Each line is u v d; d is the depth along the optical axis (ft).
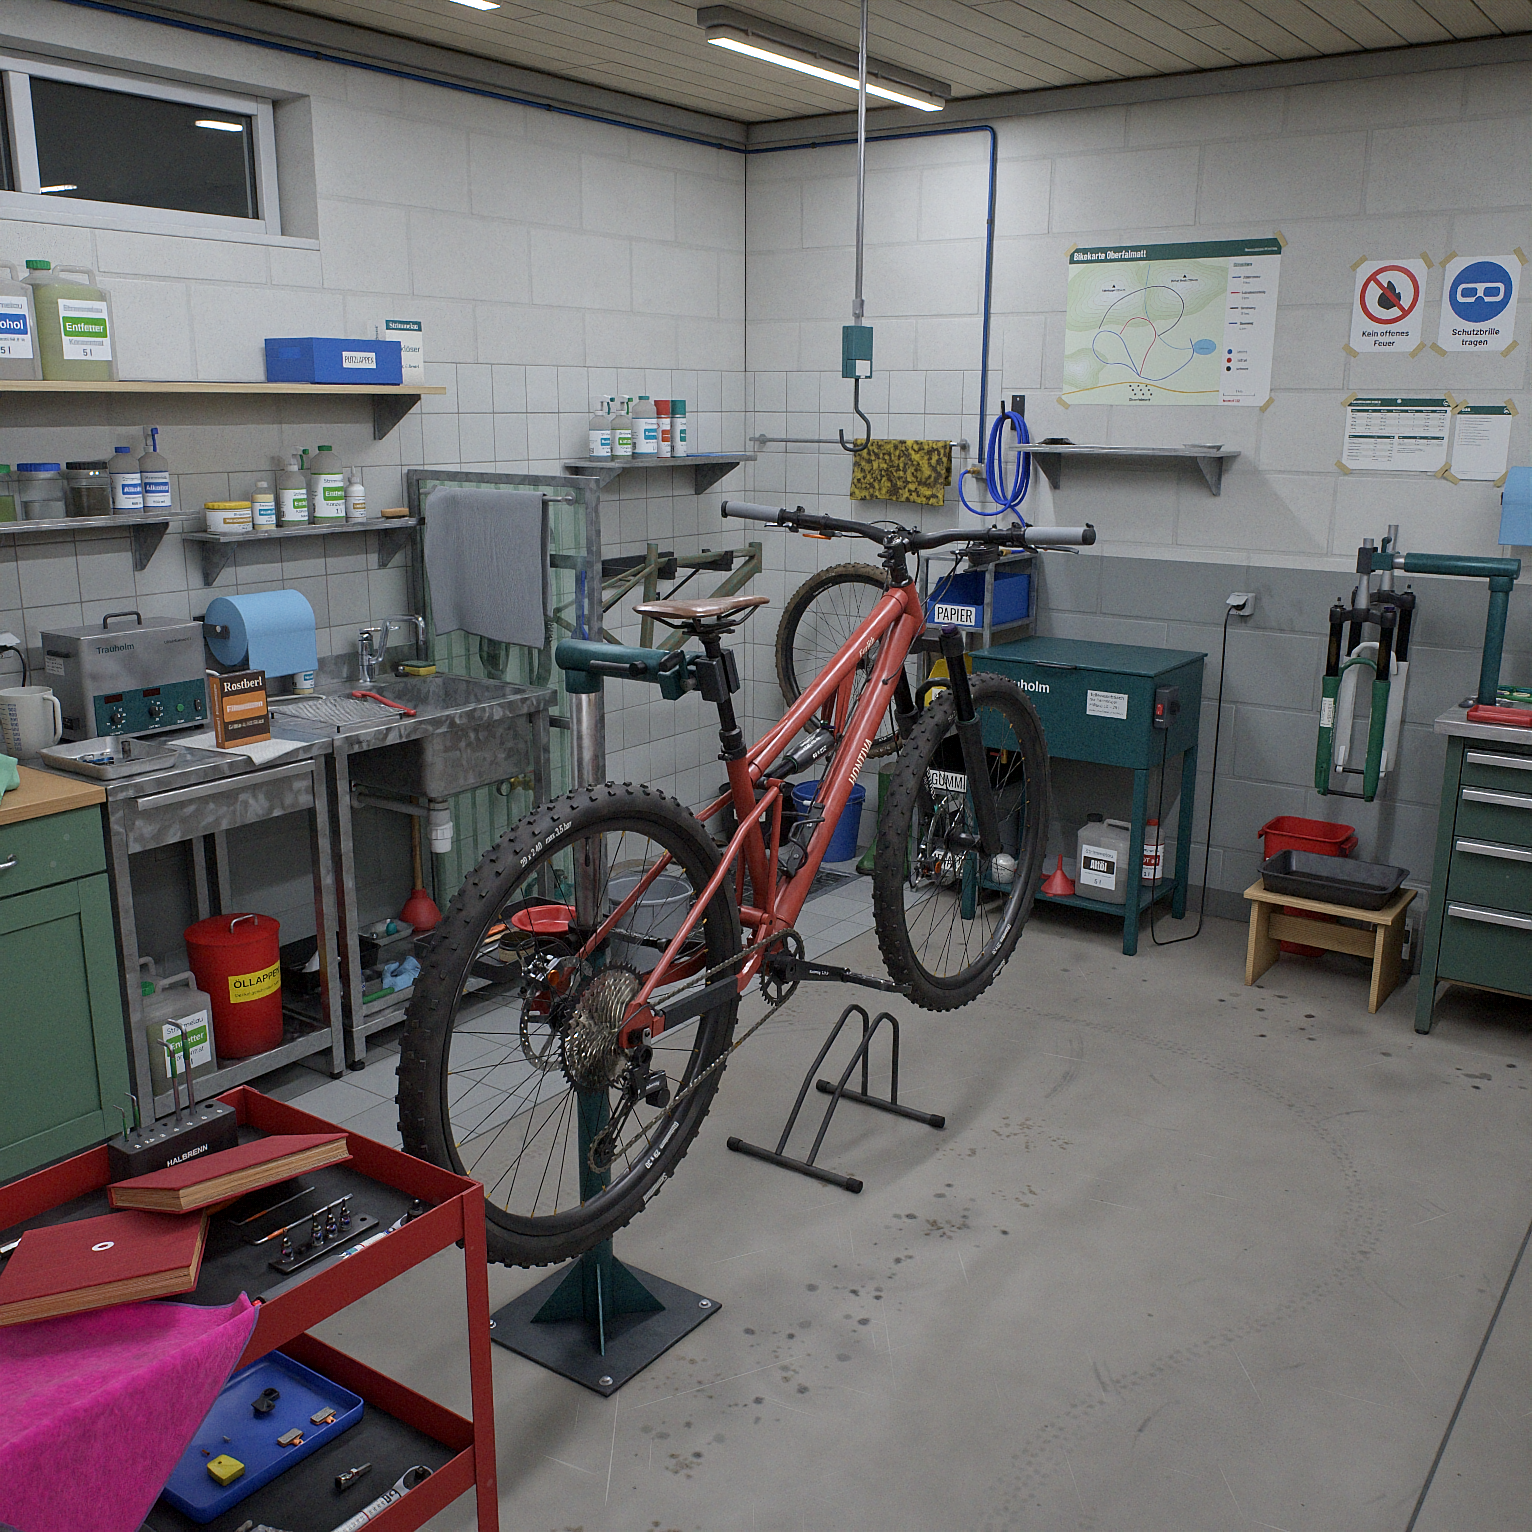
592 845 8.665
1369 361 14.922
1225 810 16.673
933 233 17.320
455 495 14.241
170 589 12.983
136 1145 5.835
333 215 13.785
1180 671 15.658
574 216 16.298
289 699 13.707
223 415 13.159
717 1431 8.476
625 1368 8.967
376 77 13.949
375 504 14.659
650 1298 9.513
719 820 20.140
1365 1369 9.057
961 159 16.951
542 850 6.895
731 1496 7.975
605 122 16.382
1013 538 8.778
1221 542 16.115
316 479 13.670
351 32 13.502
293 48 13.106
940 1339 9.318
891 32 13.767
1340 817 15.965
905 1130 11.977
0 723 11.860
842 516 18.765
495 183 15.315
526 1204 10.843
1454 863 13.394
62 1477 4.364
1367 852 15.874
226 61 12.693
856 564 18.219
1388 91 14.356
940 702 9.972
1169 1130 12.006
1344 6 12.754
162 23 12.129
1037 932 16.447
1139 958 15.701
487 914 6.640
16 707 11.222
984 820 10.241
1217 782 16.664
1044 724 15.802
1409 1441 8.432
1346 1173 11.355
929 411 17.793
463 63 14.588
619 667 8.106
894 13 13.088
